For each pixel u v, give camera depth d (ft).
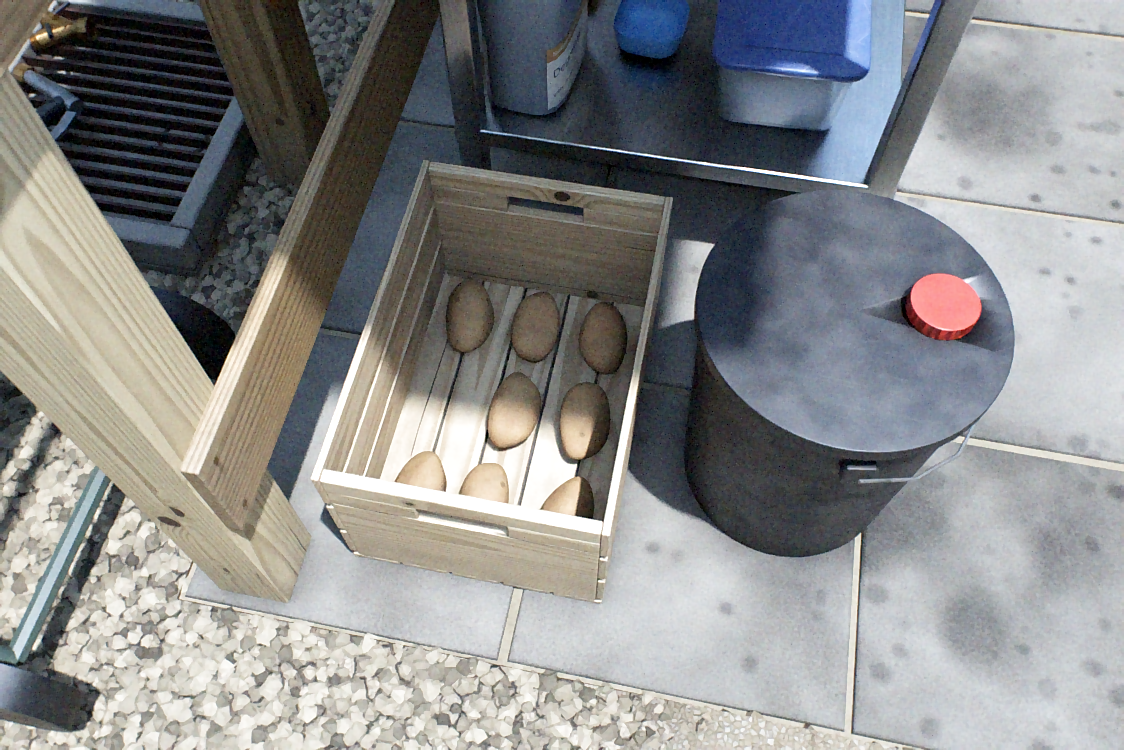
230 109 5.007
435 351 4.533
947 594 3.973
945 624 3.913
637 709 3.774
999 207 4.977
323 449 3.455
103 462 2.911
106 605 4.016
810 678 3.815
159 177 4.798
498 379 4.456
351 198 3.717
